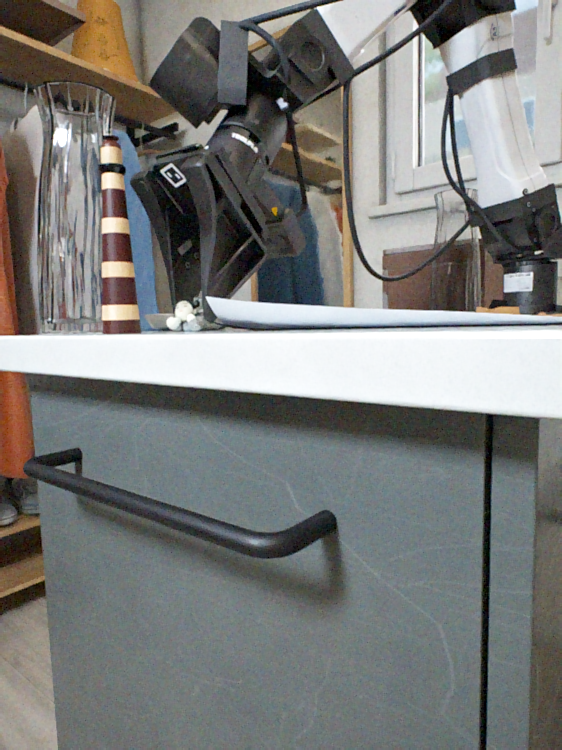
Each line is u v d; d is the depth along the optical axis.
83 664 0.460
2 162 1.314
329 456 0.266
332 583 0.273
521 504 0.210
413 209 1.467
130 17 2.124
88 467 0.420
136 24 2.148
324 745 0.288
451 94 0.592
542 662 0.231
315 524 0.255
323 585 0.277
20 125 1.511
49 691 1.255
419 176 1.488
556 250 0.605
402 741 0.255
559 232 0.598
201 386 0.279
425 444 0.232
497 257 0.667
